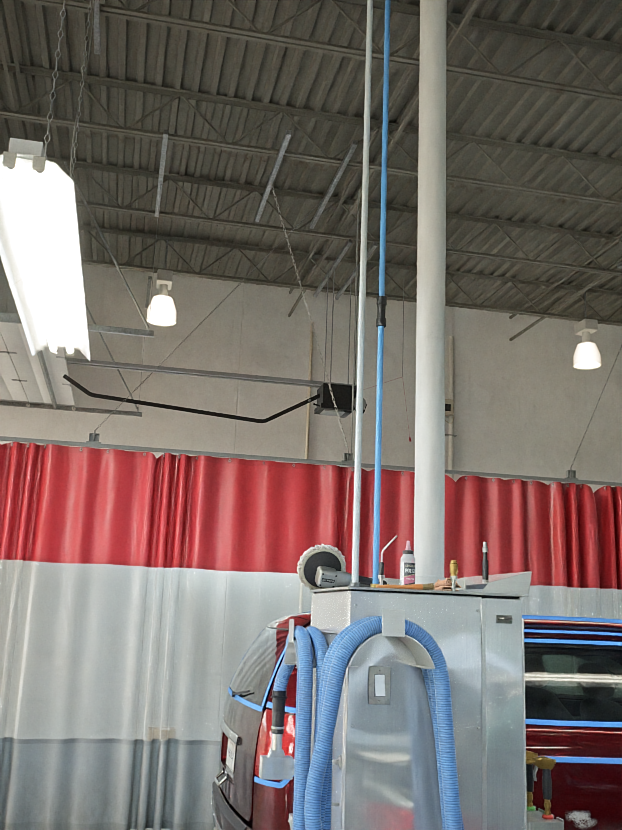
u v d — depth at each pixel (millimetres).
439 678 2697
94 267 11414
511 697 2893
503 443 12134
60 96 7713
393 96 7483
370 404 11835
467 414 12110
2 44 6310
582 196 8121
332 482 7484
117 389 11143
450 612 2910
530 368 12469
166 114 7929
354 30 6696
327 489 7486
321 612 3219
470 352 12319
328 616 3109
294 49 6949
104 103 7726
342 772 2756
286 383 9654
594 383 12640
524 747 2862
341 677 2633
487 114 7735
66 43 6932
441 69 3726
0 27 6761
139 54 7024
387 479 7625
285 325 11812
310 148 8411
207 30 6002
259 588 11000
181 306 11555
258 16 6581
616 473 12411
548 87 6504
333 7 6412
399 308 12227
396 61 6268
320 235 9165
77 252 3830
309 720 2928
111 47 7012
